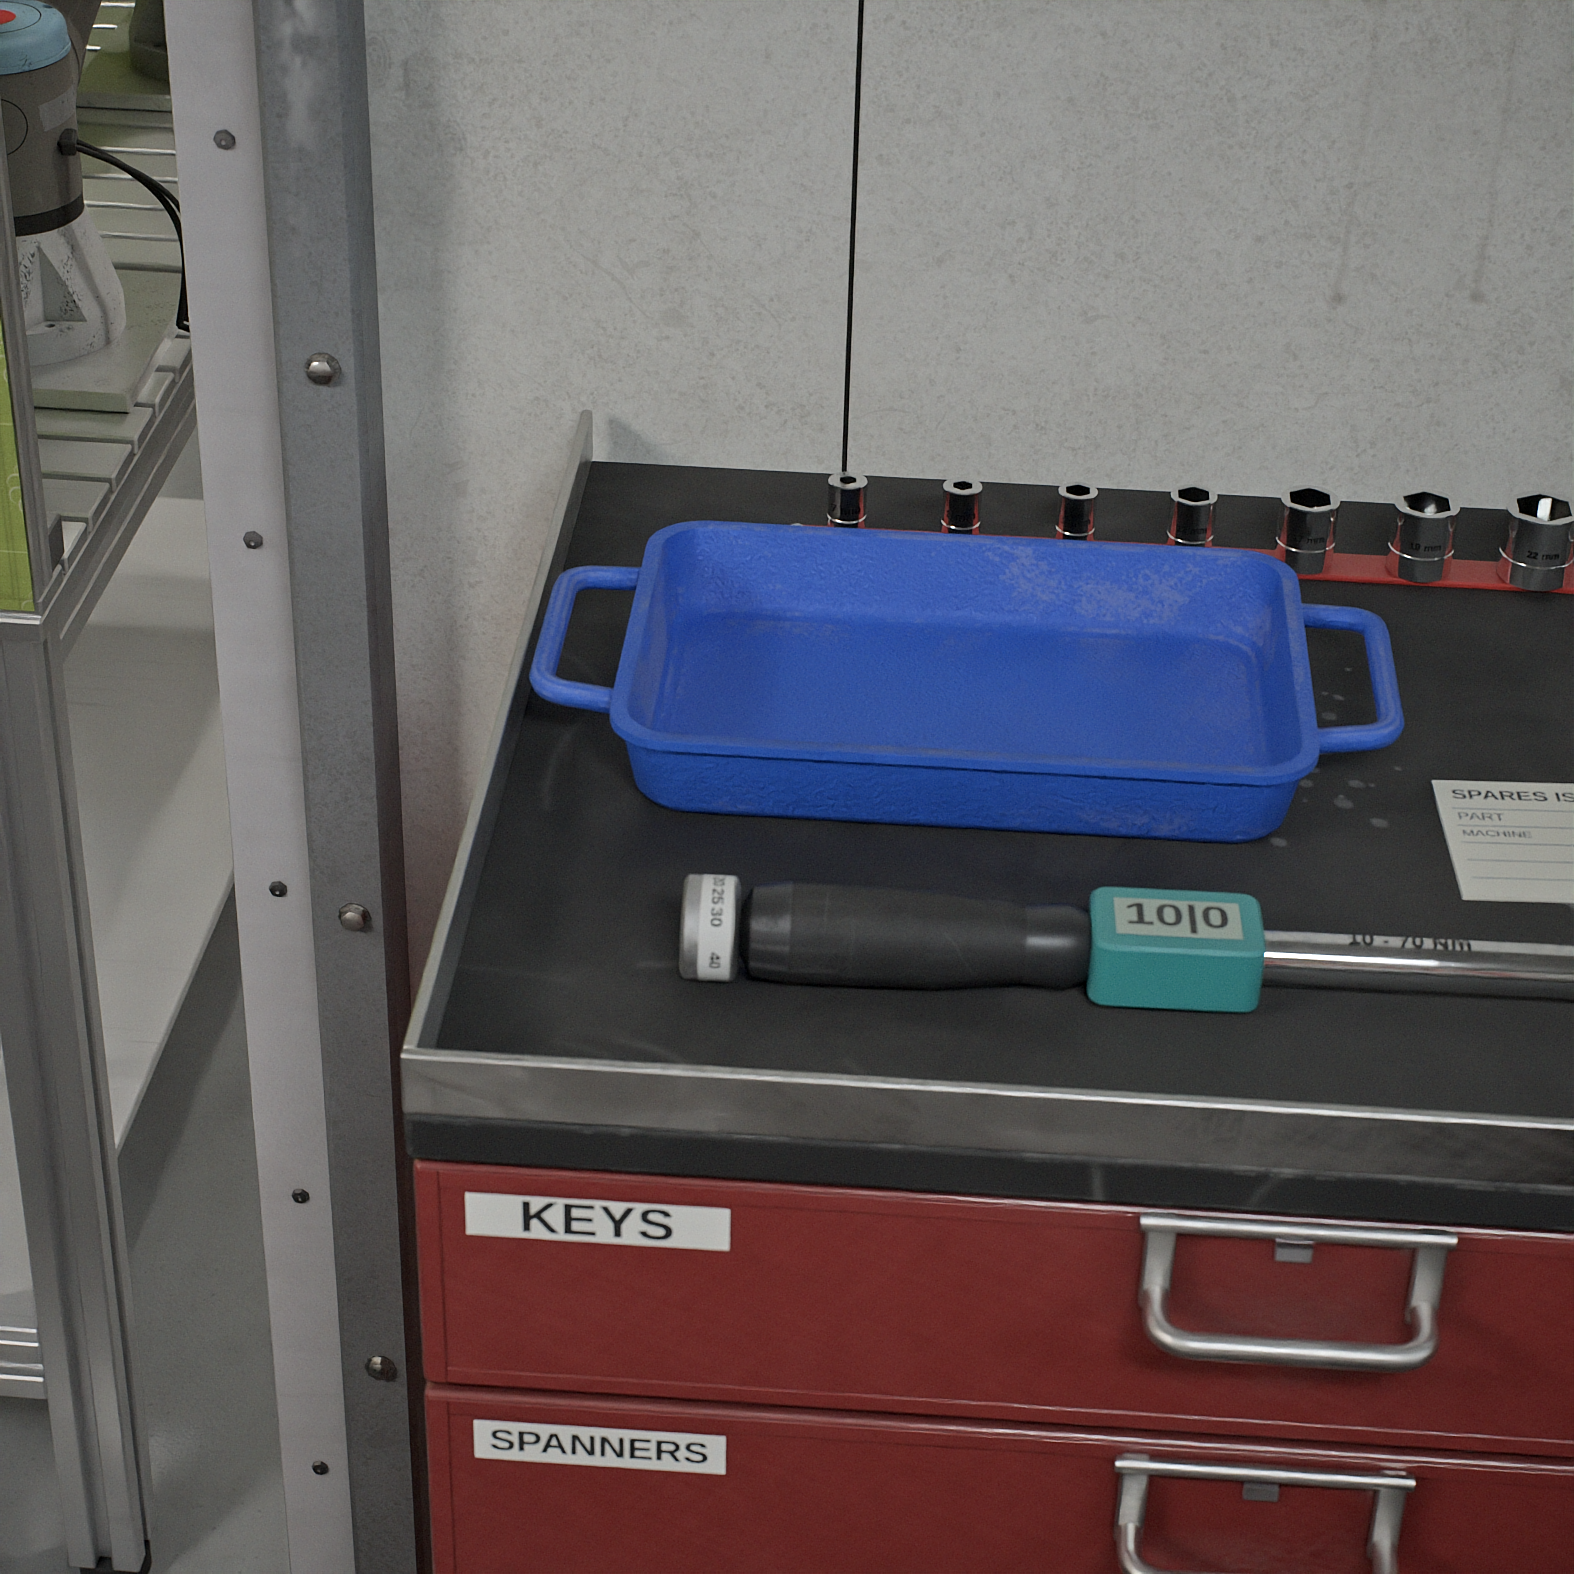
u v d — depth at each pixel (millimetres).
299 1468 1915
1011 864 1261
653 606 1352
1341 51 1426
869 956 1171
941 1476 1197
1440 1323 1141
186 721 2807
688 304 1511
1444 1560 1201
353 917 1646
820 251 1493
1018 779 1257
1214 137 1451
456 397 1545
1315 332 1497
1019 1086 1101
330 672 1577
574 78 1457
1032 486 1532
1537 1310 1135
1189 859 1267
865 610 1410
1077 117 1451
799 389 1530
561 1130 1121
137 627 2942
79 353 2086
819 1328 1163
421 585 1601
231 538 1587
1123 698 1361
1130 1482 1183
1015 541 1398
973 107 1451
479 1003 1177
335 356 1487
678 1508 1214
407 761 1656
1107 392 1520
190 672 2877
